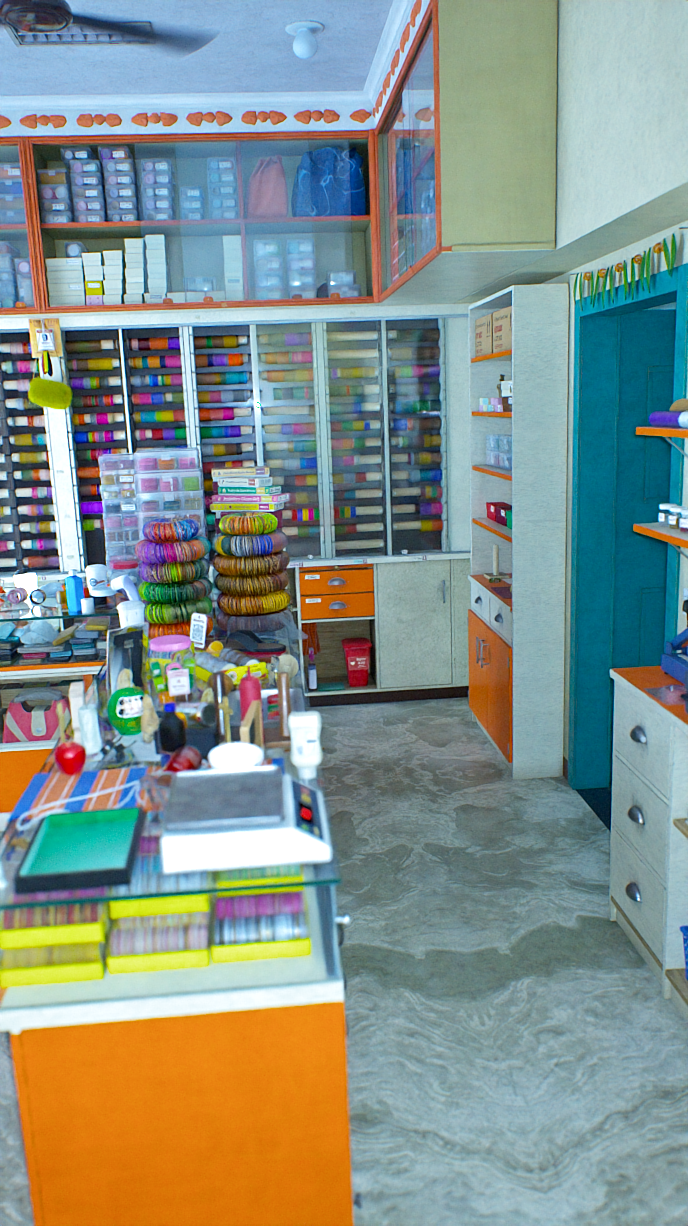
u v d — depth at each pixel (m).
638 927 2.997
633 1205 2.115
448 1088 2.497
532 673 4.388
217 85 4.565
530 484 4.200
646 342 3.992
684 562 3.086
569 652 4.323
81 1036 1.702
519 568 4.277
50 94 4.598
